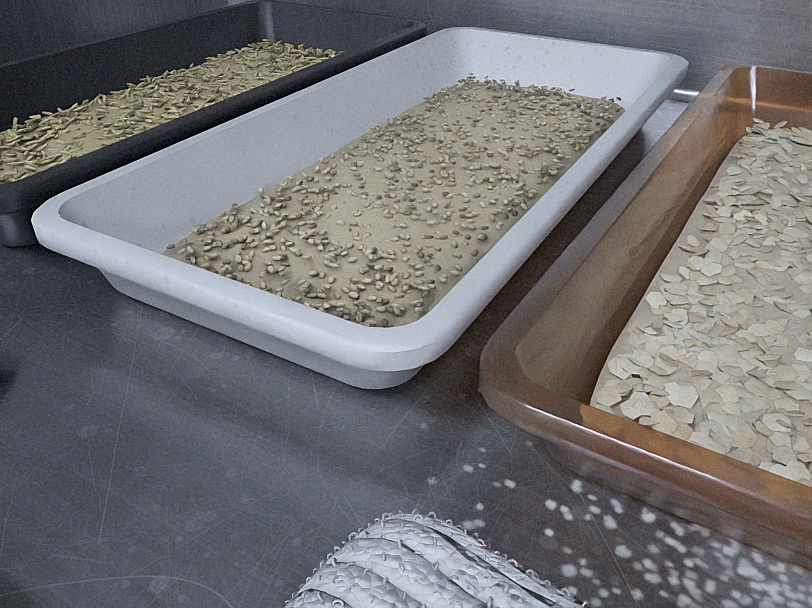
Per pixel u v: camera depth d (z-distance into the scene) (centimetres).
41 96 45.7
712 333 25.3
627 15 50.6
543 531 19.6
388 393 24.4
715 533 19.5
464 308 21.8
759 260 29.1
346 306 26.9
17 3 54.1
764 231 31.7
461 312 21.6
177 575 18.4
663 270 29.5
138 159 33.5
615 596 17.9
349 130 42.5
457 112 44.8
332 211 33.2
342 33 58.0
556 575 18.4
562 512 20.1
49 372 25.3
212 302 22.7
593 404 22.6
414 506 20.3
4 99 43.8
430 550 16.4
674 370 23.3
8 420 23.2
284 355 24.9
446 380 25.0
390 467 21.5
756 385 22.6
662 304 26.6
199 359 25.9
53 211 27.1
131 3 62.8
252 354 26.2
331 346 20.7
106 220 29.4
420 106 46.5
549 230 27.4
